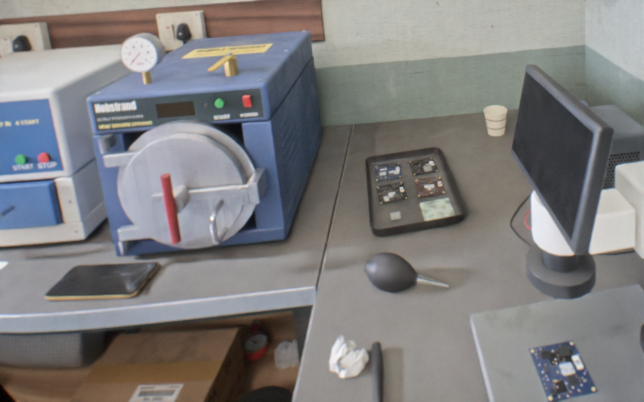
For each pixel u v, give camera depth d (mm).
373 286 690
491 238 781
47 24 1161
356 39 1254
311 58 1126
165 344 1062
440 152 1063
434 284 674
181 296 690
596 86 1259
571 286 463
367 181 955
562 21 1300
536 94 514
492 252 747
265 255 771
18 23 1154
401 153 1063
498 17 1281
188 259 771
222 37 1105
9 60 997
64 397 1066
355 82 1272
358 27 1250
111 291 694
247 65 848
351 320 630
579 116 412
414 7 1255
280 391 970
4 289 714
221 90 738
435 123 1259
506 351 551
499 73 1307
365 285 693
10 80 839
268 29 1214
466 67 1295
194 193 720
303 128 980
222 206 739
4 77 861
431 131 1211
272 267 742
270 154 762
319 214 878
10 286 721
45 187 784
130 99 727
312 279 711
